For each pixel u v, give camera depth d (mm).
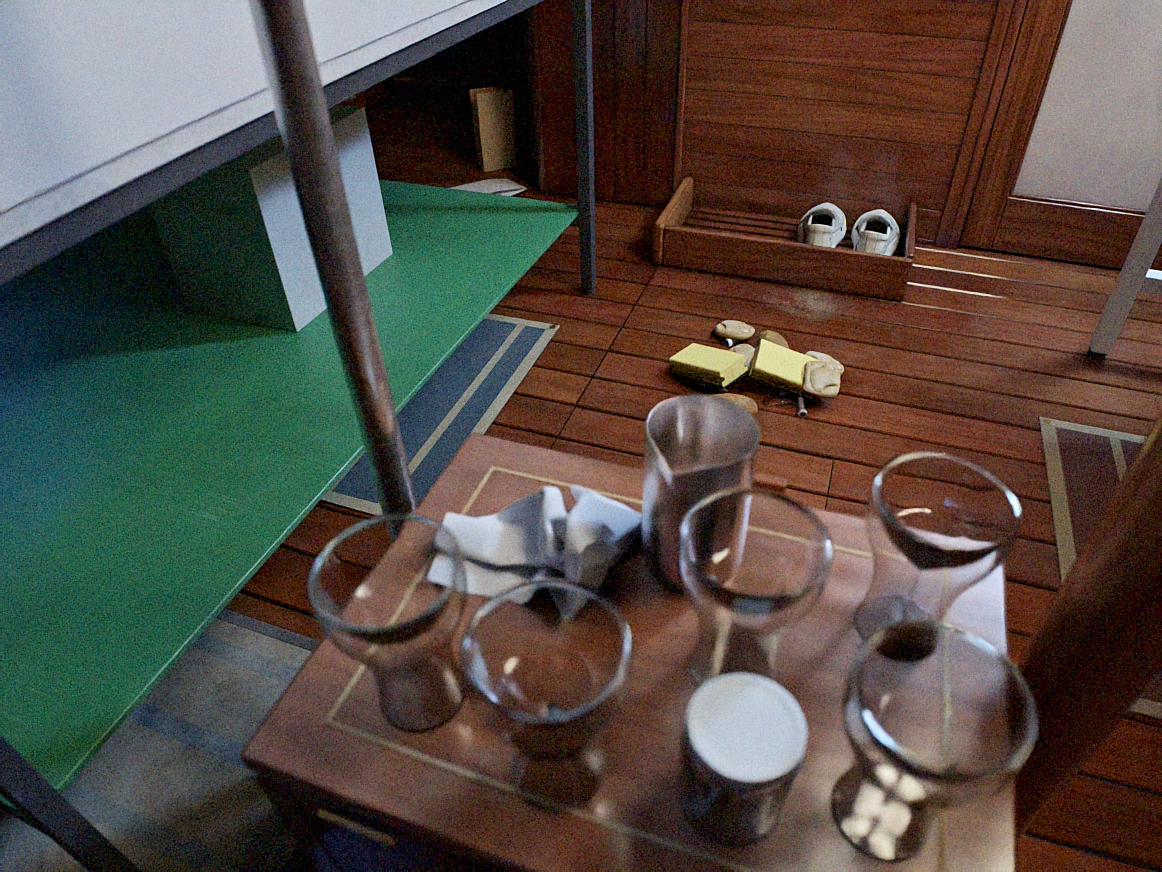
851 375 1690
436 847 527
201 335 1468
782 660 606
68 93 600
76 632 942
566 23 2130
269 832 967
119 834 965
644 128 2246
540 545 663
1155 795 968
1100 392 1621
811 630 627
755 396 1642
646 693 588
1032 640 661
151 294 1601
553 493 690
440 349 1404
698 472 570
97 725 844
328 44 867
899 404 1614
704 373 1631
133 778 1024
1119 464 1443
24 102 569
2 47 544
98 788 1013
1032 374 1676
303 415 1267
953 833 499
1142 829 934
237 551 1041
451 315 1494
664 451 663
